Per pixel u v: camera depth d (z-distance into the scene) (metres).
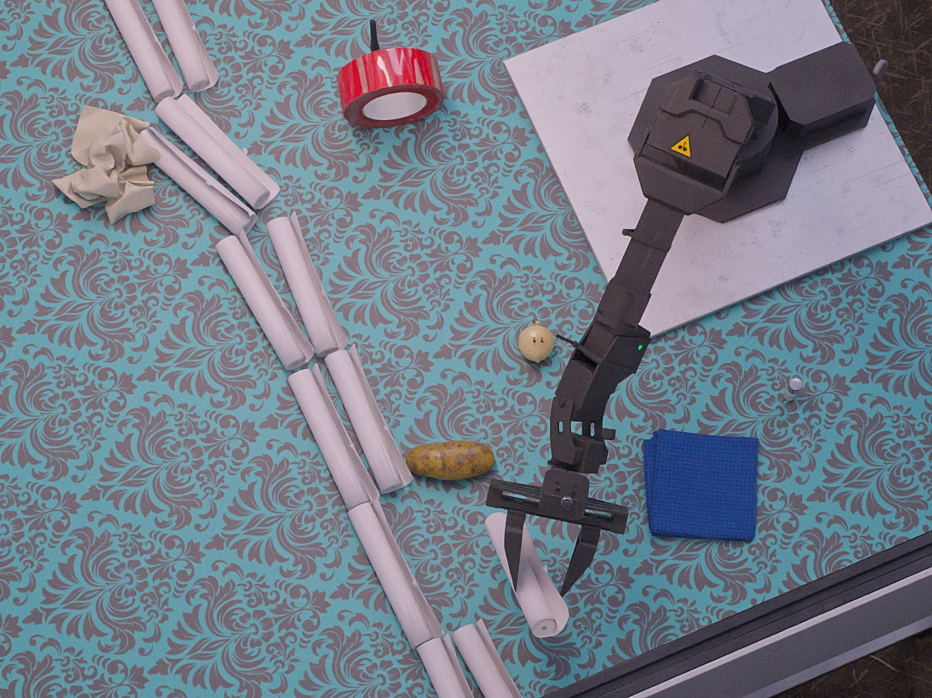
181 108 2.496
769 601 1.780
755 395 2.430
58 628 2.340
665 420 2.420
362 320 2.450
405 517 2.382
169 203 2.489
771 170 2.489
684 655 1.773
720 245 2.470
